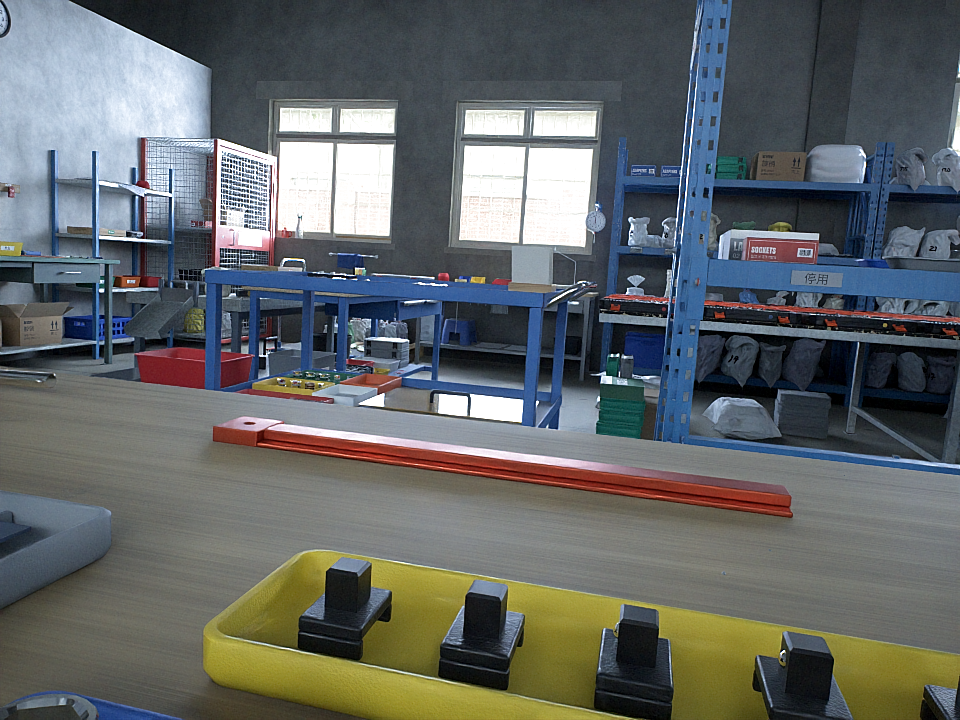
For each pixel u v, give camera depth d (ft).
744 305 13.145
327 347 16.571
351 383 7.090
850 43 19.334
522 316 22.534
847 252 19.814
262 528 0.916
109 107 19.921
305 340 7.886
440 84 22.413
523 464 1.203
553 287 6.506
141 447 1.251
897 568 0.915
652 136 21.051
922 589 0.854
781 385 18.734
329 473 1.169
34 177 17.722
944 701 0.543
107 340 17.740
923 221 19.576
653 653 0.563
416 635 0.656
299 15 23.300
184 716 0.537
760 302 20.798
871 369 18.398
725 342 21.144
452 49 22.211
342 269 23.840
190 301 12.555
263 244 23.632
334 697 0.542
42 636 0.633
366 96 23.012
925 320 11.020
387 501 1.049
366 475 1.170
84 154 19.203
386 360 16.479
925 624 0.763
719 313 10.706
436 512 1.016
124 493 1.013
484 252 22.599
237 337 12.682
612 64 21.116
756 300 18.901
